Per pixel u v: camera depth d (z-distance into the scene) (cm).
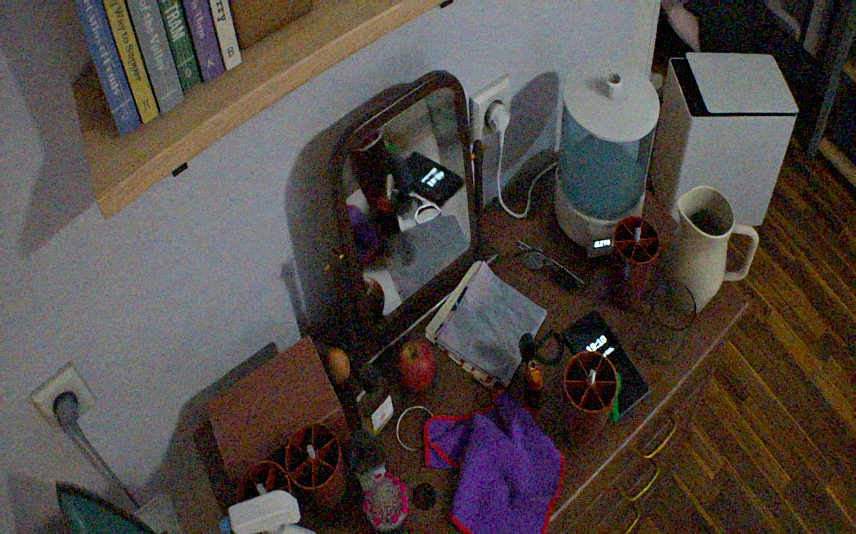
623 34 124.5
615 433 95.8
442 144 93.9
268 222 91.6
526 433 94.5
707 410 191.8
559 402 99.1
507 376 100.1
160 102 55.2
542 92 117.5
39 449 81.1
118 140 54.8
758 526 170.3
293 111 84.5
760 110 192.9
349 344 102.5
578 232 111.6
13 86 55.8
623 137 96.4
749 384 195.2
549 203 120.2
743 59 206.9
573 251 114.1
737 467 180.9
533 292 110.0
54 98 60.2
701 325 104.7
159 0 50.8
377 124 84.6
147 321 85.1
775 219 230.5
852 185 238.5
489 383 100.4
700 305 102.5
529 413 98.3
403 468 94.7
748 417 189.2
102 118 56.8
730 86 199.2
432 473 94.2
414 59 93.8
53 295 71.9
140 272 80.3
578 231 111.5
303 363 95.3
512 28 103.5
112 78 51.3
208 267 88.1
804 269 217.4
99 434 88.5
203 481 111.2
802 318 206.5
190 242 83.8
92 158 53.9
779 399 191.3
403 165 90.7
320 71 60.5
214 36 56.0
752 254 97.6
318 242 100.4
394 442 97.0
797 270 217.4
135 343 85.4
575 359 89.5
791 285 214.2
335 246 103.4
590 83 102.4
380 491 84.2
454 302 108.4
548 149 128.3
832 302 209.0
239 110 56.7
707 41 241.9
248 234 90.2
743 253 222.8
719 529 171.6
